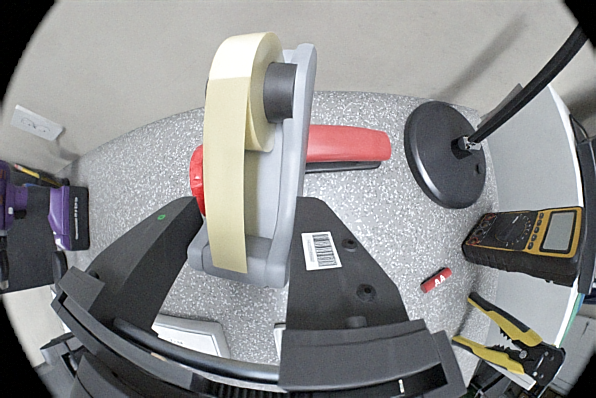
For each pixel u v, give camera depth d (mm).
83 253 182
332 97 224
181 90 171
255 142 80
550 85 84
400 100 229
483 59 120
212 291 196
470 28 86
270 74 72
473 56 123
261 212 114
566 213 68
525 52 71
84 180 195
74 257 177
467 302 207
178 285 194
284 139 93
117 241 58
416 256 210
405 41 131
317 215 83
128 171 203
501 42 81
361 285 50
